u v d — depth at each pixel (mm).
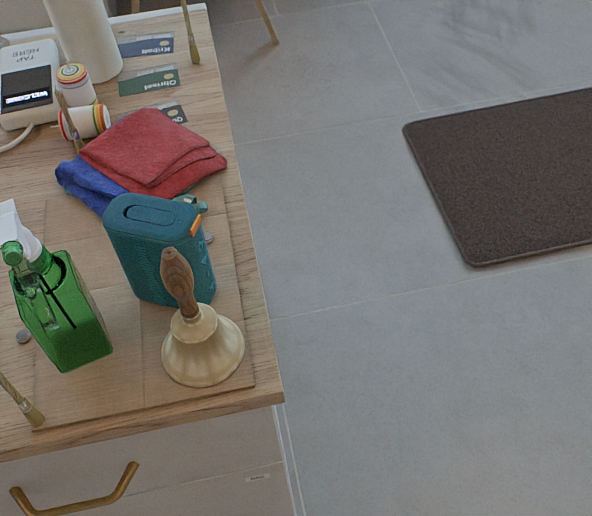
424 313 1569
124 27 1022
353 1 2393
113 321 685
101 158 790
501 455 1352
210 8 2413
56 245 753
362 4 2378
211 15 2385
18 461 658
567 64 2111
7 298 716
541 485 1311
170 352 639
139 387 637
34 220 784
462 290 1604
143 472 740
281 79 2139
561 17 2268
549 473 1325
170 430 673
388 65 2155
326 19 2332
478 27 2257
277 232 1745
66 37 880
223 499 855
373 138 1947
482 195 1771
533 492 1304
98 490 753
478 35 2229
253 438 729
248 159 1920
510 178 1804
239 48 2254
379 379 1470
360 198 1804
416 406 1427
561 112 1955
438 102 2031
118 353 662
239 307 688
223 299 695
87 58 904
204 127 870
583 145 1867
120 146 807
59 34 884
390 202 1790
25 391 646
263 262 1687
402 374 1475
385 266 1659
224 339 633
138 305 696
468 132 1923
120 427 621
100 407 627
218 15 2382
